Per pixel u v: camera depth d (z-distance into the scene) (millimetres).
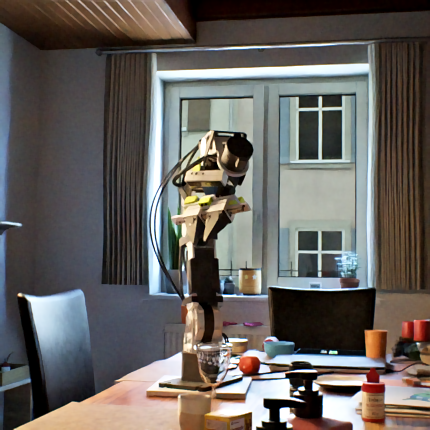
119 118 4284
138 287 4298
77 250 4379
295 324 3036
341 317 3012
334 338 2997
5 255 4048
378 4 4048
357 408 1589
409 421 1503
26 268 4307
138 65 4280
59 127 4447
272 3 4156
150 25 4007
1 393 3994
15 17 3896
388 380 2005
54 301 2219
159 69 4354
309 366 1392
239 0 4192
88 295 4350
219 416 1304
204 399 1369
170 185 4540
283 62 4222
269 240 4409
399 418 1532
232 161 1641
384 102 4016
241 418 1324
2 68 4011
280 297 3073
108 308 4323
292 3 4135
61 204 4415
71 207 4402
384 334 2402
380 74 4045
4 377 3474
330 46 4179
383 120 4010
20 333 4227
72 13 3821
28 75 4332
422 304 4003
